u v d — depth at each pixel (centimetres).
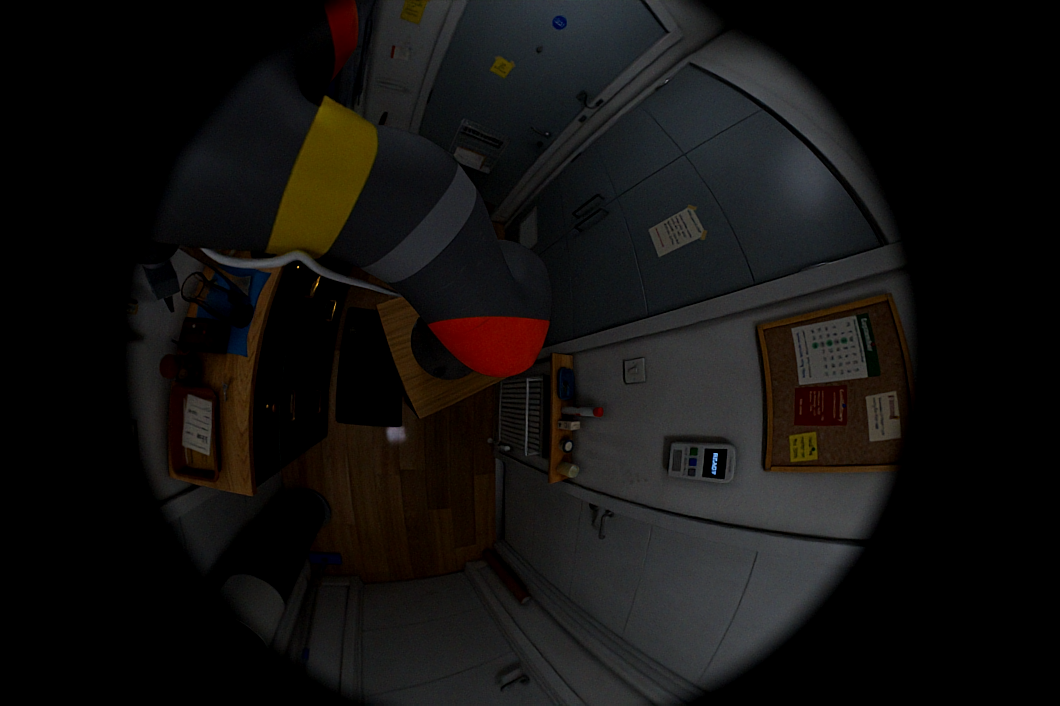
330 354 100.7
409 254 14.5
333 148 5.5
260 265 6.6
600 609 57.1
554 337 118.6
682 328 60.0
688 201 55.9
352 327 119.3
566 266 116.7
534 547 110.3
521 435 121.4
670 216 63.3
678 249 61.5
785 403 29.1
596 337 91.0
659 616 36.3
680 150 54.5
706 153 45.2
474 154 120.0
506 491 151.0
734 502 33.7
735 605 20.1
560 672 32.6
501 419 145.5
